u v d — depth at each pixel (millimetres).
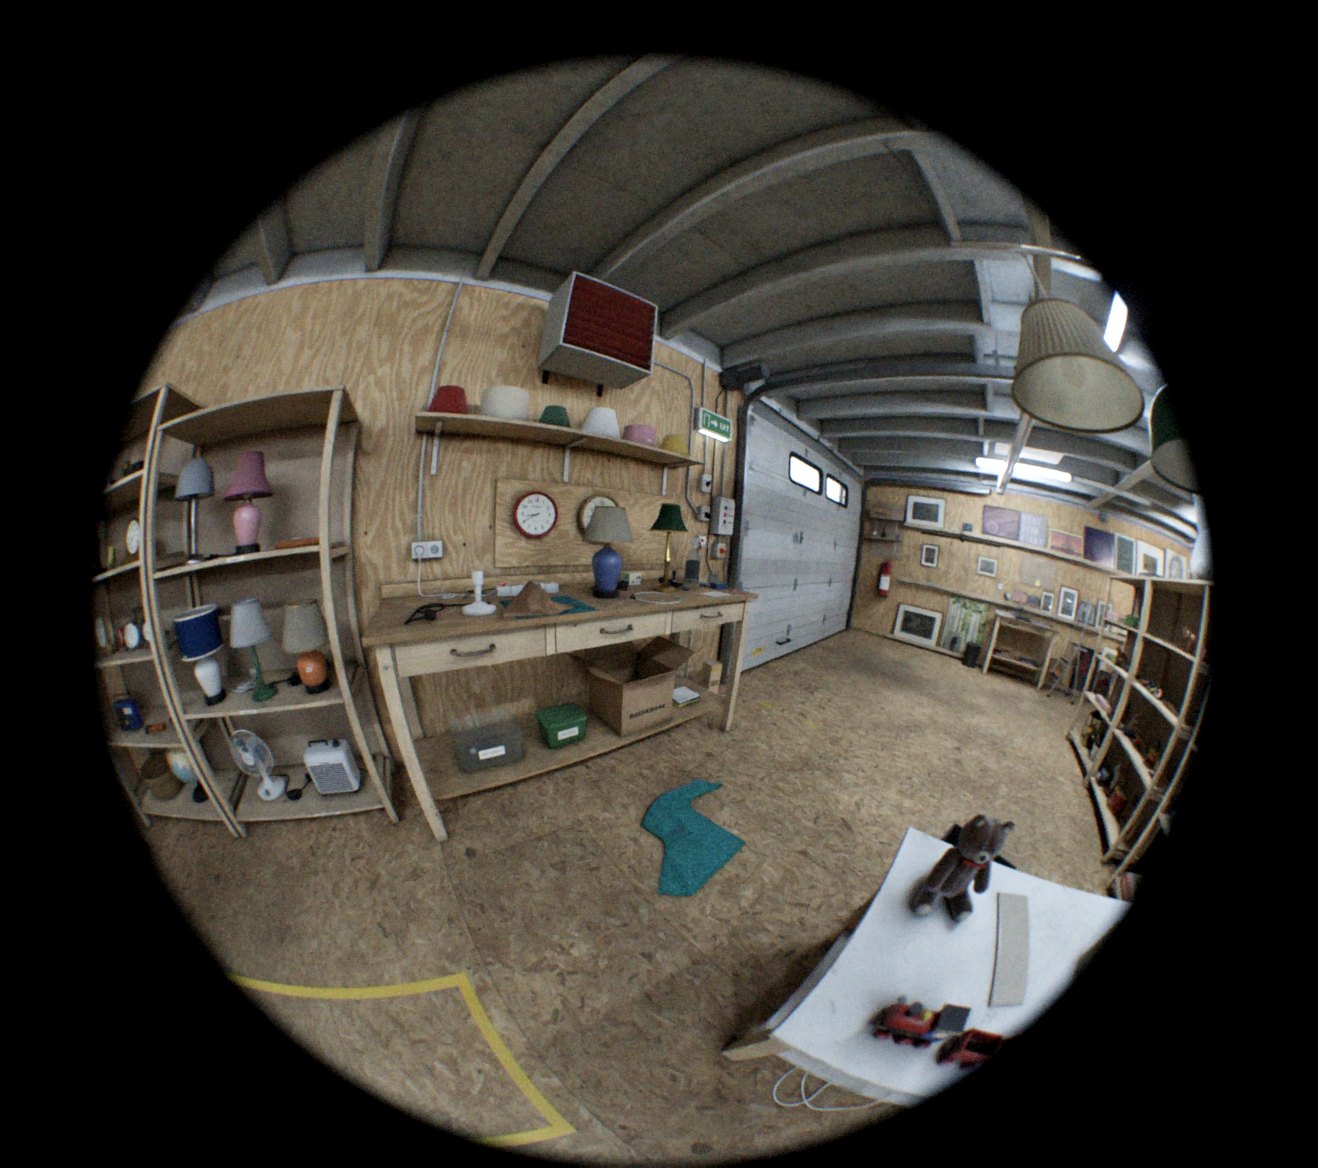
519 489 1421
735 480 2345
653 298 1425
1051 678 2148
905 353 1372
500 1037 281
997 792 1047
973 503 2992
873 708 2223
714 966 598
